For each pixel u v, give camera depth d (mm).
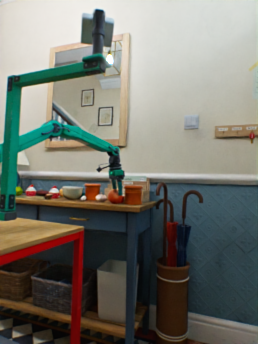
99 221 1187
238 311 1296
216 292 1338
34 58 1889
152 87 1545
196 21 1477
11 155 686
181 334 1216
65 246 1682
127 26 1634
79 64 609
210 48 1438
